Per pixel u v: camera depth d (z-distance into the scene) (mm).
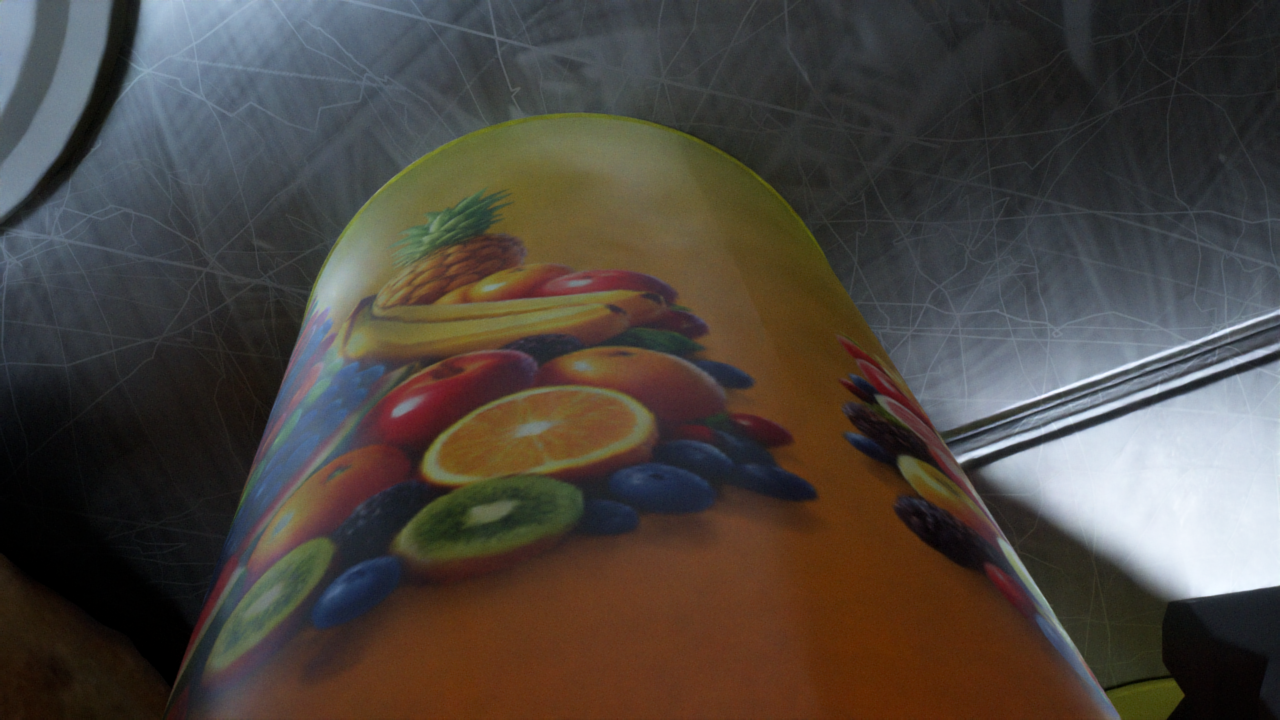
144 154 160
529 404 75
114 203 162
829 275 127
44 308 167
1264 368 162
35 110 151
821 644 51
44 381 171
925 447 83
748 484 64
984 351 163
